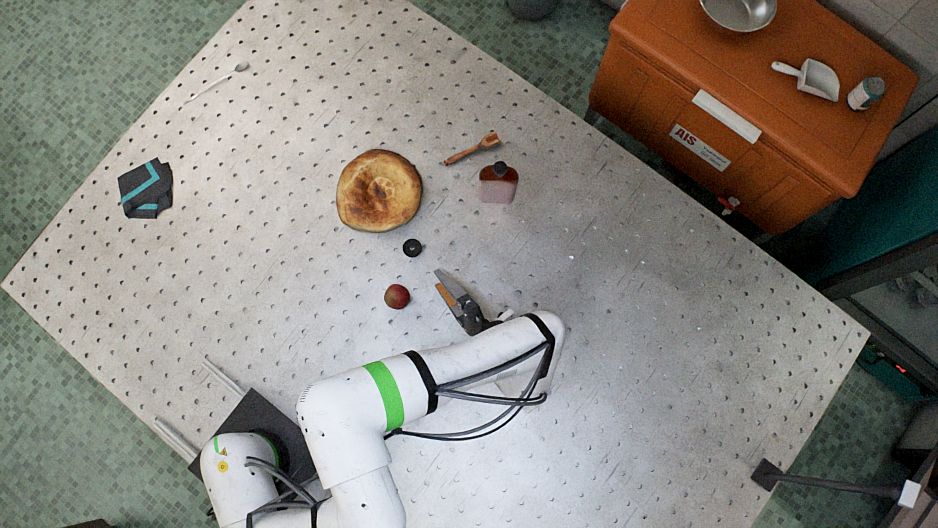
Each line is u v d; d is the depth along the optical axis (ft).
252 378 5.602
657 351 5.641
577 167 5.963
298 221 5.870
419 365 4.019
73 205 5.909
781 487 7.794
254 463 4.482
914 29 6.082
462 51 6.190
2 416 7.965
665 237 5.836
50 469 7.840
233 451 4.614
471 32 8.975
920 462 7.390
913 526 7.648
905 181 6.612
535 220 5.867
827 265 7.331
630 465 5.456
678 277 5.766
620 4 8.857
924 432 7.505
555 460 5.468
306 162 5.977
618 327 5.682
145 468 7.853
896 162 7.247
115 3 9.115
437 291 5.746
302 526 4.050
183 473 7.844
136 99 8.806
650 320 5.693
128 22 9.048
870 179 7.786
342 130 6.036
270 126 6.048
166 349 5.649
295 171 5.961
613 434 5.507
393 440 5.502
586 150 5.994
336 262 5.797
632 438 5.500
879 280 6.077
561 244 5.824
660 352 5.639
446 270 5.781
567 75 8.846
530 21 9.008
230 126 6.059
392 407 3.881
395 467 5.459
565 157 5.981
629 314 5.703
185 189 5.932
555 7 9.053
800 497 7.767
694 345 5.649
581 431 5.513
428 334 5.674
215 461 4.581
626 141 8.661
